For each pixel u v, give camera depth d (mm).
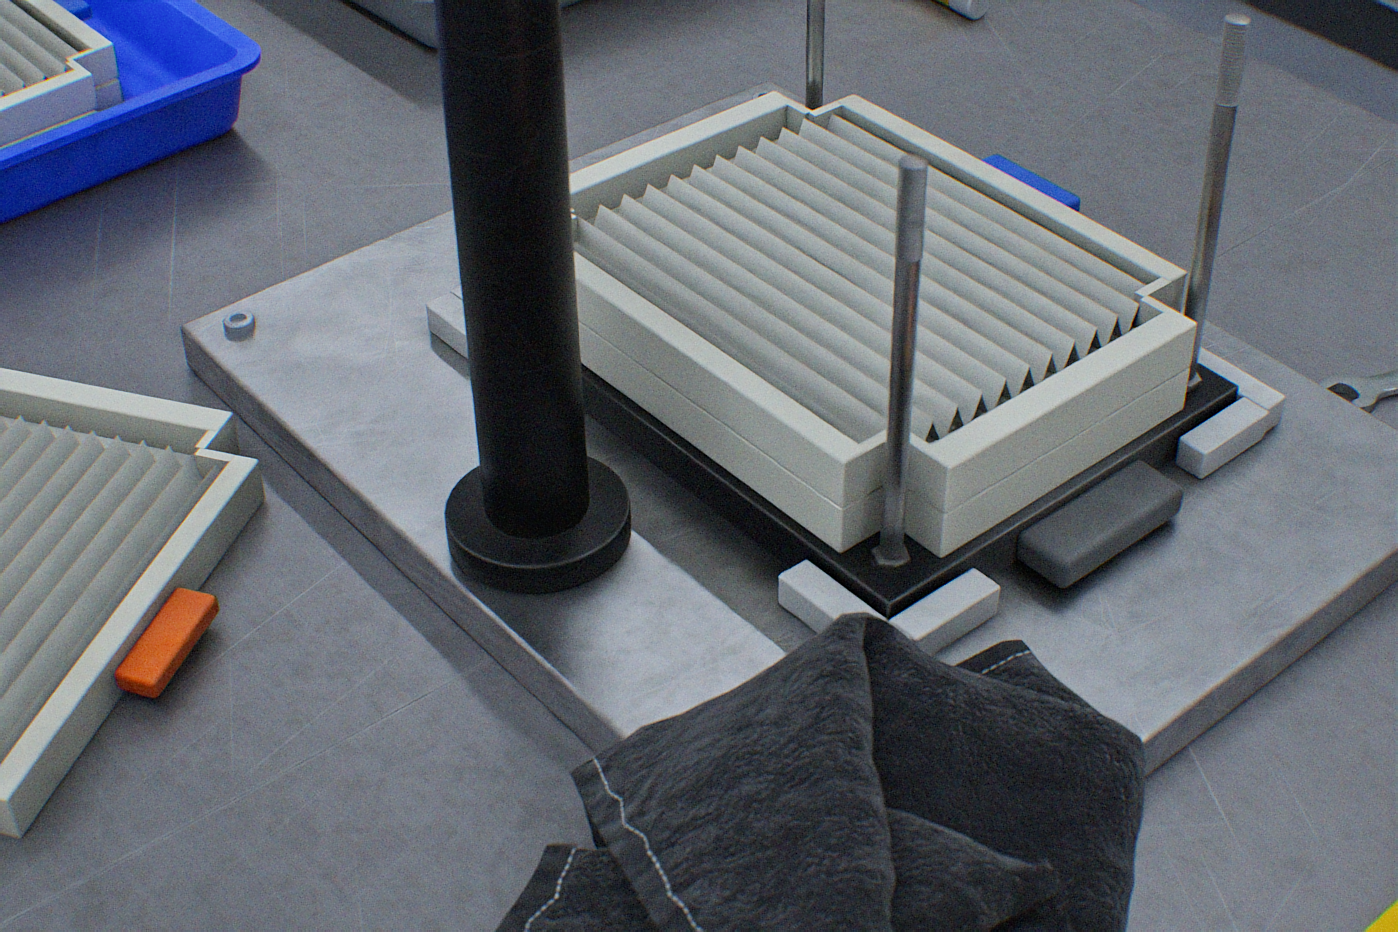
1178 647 590
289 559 658
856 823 482
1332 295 777
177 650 606
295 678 613
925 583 592
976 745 527
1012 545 616
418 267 763
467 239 553
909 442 569
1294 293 778
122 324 772
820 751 500
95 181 854
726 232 686
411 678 613
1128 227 818
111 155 851
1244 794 568
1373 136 882
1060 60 940
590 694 579
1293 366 738
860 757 500
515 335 567
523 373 576
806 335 648
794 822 486
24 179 825
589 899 515
